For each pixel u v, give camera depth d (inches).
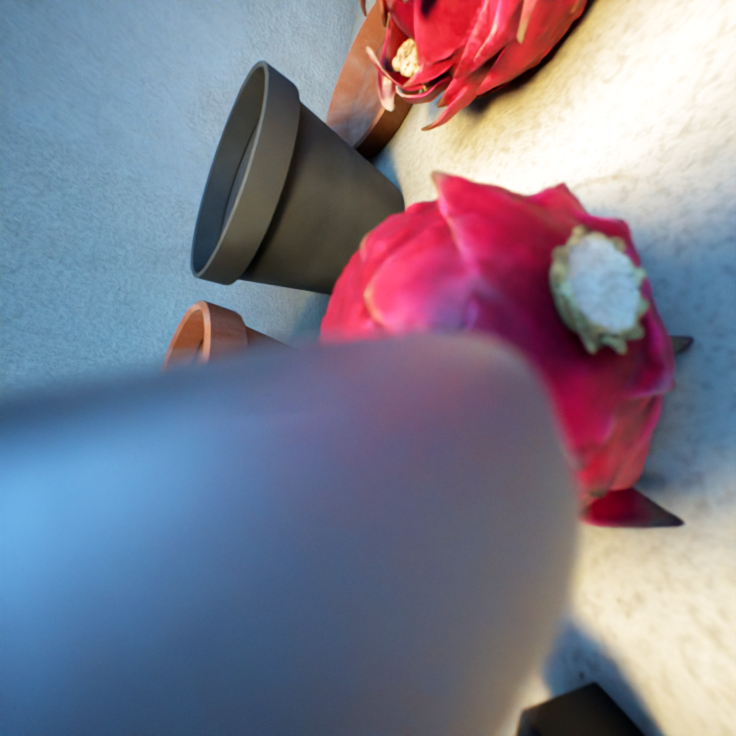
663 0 6.70
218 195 11.92
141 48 13.65
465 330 3.06
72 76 12.72
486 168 8.94
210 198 11.82
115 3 13.49
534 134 8.07
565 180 7.25
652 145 6.17
